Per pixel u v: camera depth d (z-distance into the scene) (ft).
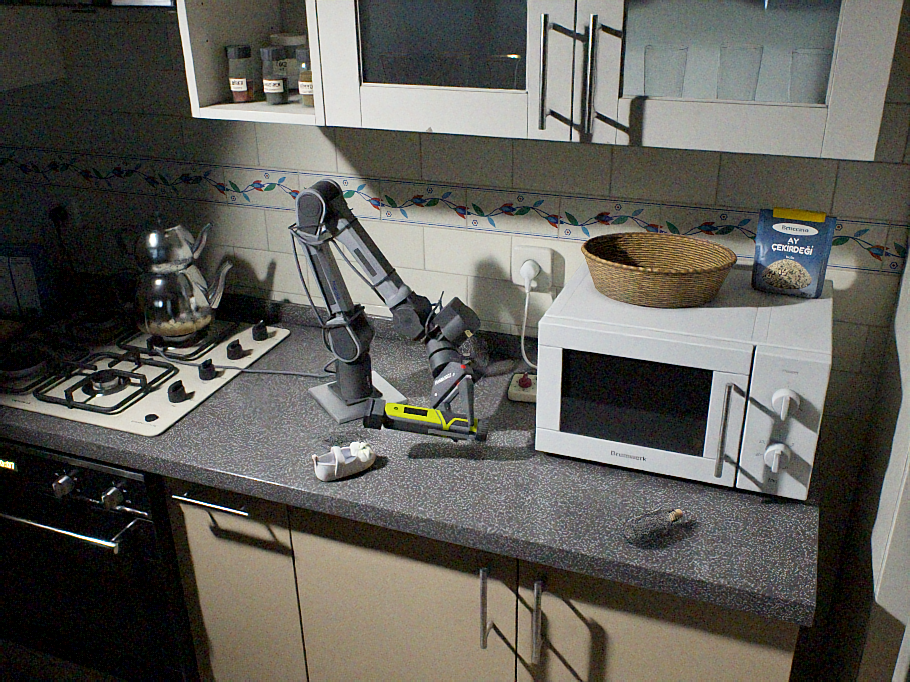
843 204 5.234
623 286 4.989
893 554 4.250
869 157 4.089
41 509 5.974
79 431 5.620
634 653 4.755
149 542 5.687
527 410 5.747
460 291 6.440
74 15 6.699
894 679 2.057
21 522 5.790
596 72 4.387
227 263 6.523
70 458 5.631
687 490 4.911
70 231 7.628
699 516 4.696
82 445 5.548
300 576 5.492
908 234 5.170
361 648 5.557
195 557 5.795
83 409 5.830
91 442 5.504
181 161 6.888
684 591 4.308
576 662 4.936
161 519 5.736
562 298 5.149
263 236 6.892
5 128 7.421
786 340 4.583
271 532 5.425
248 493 5.167
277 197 6.694
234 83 5.379
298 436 5.512
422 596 5.170
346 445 5.406
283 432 5.559
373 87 4.862
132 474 5.468
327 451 5.348
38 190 7.570
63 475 5.716
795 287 5.072
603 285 5.103
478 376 5.546
